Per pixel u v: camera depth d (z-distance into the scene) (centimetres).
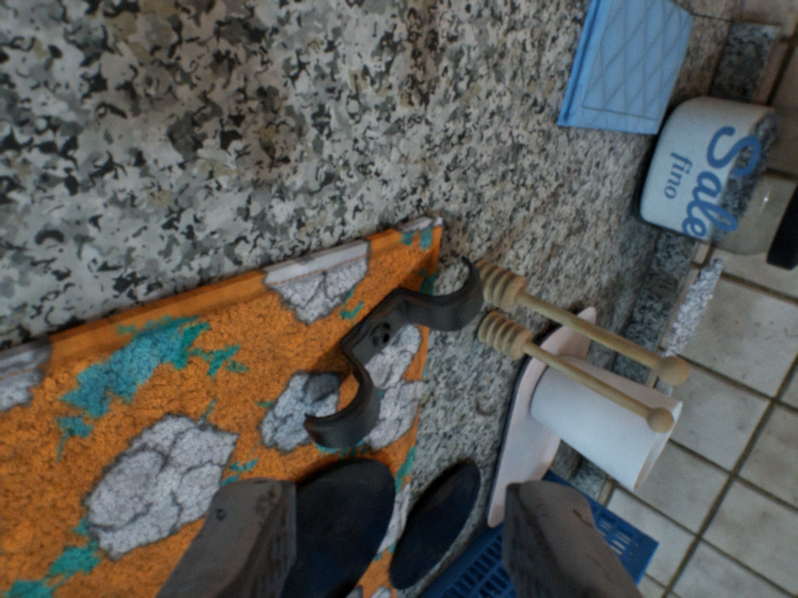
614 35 27.2
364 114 17.9
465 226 25.4
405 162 20.4
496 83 22.7
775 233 35.1
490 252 28.2
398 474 29.7
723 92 44.7
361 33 16.5
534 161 27.8
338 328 20.8
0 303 12.1
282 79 15.1
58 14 10.8
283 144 16.0
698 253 51.9
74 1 10.9
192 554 7.2
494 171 25.3
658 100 35.6
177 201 14.3
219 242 15.7
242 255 16.5
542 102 26.1
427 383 28.8
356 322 21.4
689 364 55.9
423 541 35.3
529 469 50.0
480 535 47.3
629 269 49.1
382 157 19.4
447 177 22.8
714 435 56.0
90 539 16.0
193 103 13.5
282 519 8.4
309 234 18.3
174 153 13.7
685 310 41.6
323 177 17.7
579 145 31.0
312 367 20.5
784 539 54.0
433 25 18.6
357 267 20.1
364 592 32.8
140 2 11.8
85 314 13.6
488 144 24.1
